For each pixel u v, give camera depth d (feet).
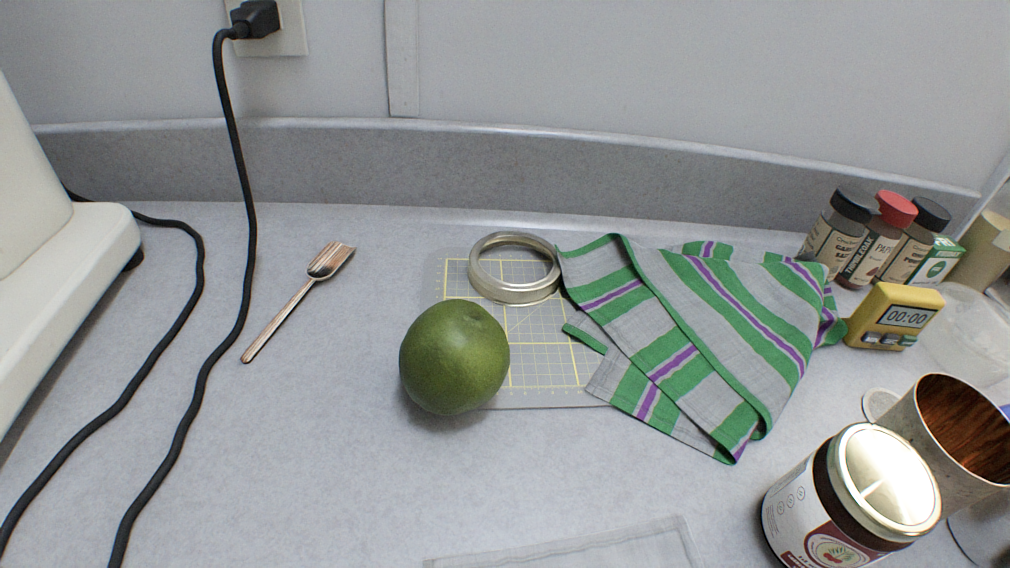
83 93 1.179
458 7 1.141
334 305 1.193
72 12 1.012
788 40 1.210
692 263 1.389
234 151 1.044
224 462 0.836
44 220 1.005
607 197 1.513
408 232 1.458
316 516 0.788
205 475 0.809
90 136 1.213
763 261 1.411
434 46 1.211
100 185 1.339
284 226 1.425
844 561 0.654
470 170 1.420
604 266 1.403
